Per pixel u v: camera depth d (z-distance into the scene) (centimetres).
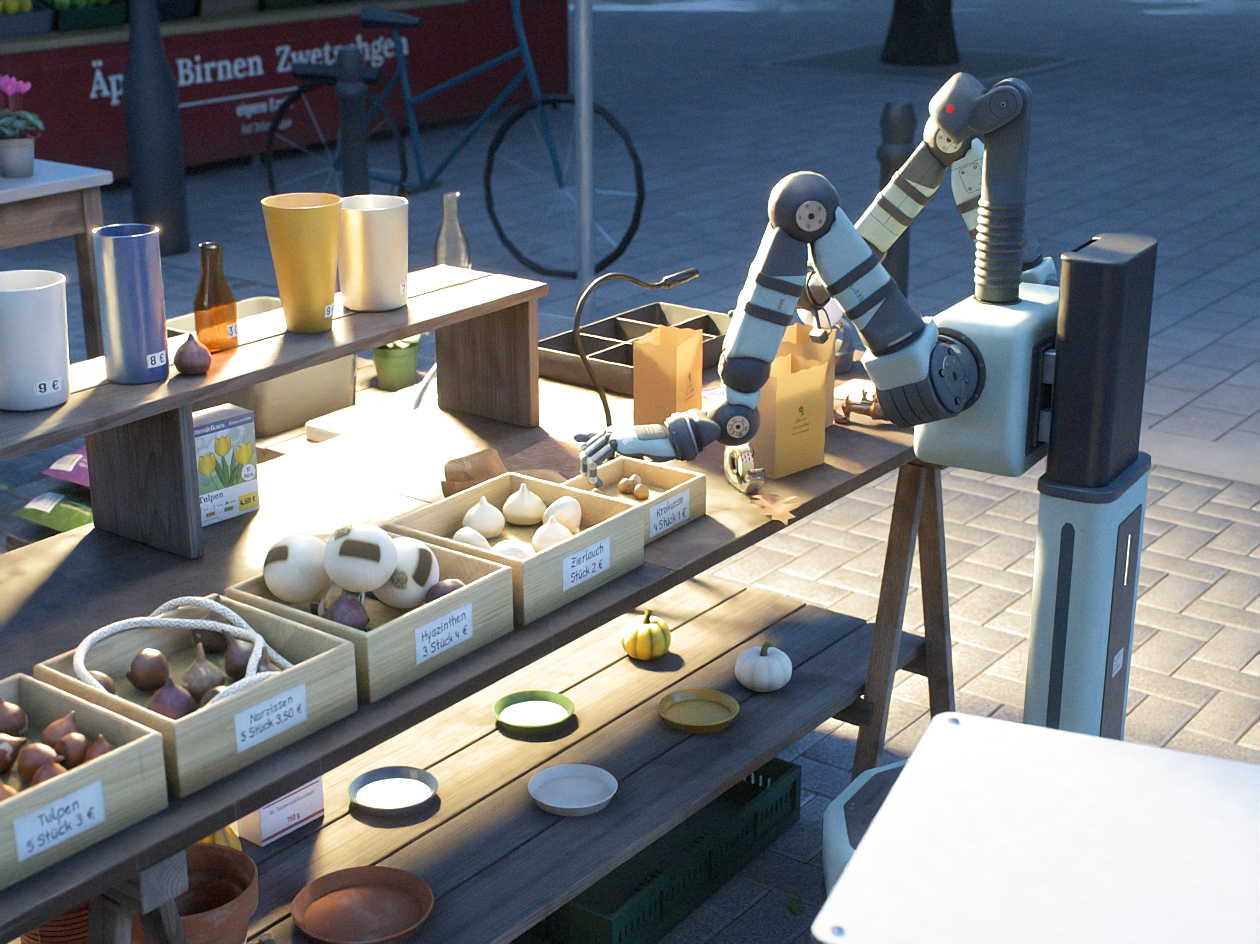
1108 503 253.9
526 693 322.3
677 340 307.7
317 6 985.5
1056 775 173.1
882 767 306.6
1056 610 260.7
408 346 415.4
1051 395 258.4
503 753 305.4
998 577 447.1
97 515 264.9
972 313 256.2
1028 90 253.3
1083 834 163.1
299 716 204.1
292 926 257.8
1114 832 163.4
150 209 767.9
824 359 304.8
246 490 270.6
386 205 290.0
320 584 223.9
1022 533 474.3
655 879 299.3
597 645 345.1
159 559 254.9
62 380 239.6
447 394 318.5
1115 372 249.9
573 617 236.2
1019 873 157.1
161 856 185.2
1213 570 451.0
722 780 296.7
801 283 239.3
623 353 340.6
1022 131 253.0
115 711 195.6
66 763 188.7
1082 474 254.4
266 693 199.4
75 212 476.4
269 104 965.8
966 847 161.0
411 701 213.8
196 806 191.1
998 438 254.6
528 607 233.6
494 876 269.9
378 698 214.0
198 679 203.4
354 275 283.6
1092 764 175.1
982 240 259.0
